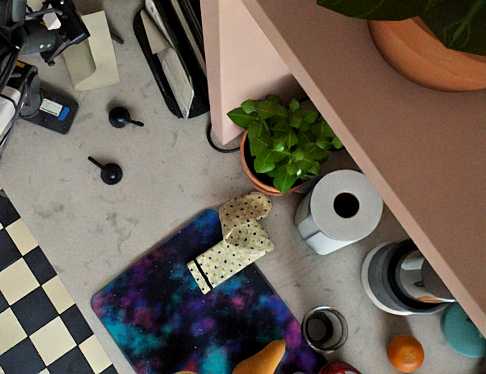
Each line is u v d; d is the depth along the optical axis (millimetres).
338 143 1148
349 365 1287
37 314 2258
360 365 1361
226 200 1409
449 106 562
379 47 554
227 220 1366
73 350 2241
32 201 1409
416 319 1374
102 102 1440
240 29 830
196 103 1432
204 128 1432
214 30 812
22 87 1299
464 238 546
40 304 2263
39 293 2268
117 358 1362
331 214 1144
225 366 1357
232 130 1343
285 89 1310
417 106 562
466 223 547
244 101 1092
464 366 1361
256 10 590
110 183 1408
